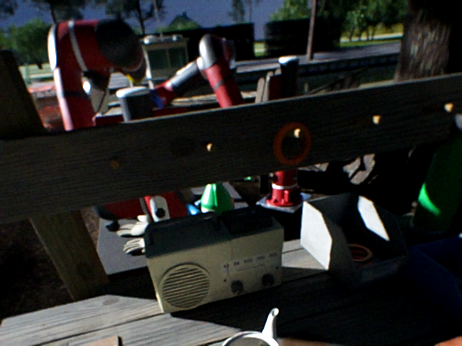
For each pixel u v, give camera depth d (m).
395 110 0.692
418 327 0.572
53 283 2.156
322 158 0.712
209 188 1.316
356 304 0.636
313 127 0.662
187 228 0.634
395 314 0.603
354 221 0.800
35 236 2.766
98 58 0.830
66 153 0.563
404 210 2.560
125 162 0.600
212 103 6.719
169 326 0.630
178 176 0.644
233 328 0.610
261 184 3.067
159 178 0.636
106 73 1.194
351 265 0.639
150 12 21.165
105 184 0.614
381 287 0.669
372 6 25.217
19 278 2.243
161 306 0.636
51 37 0.798
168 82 1.548
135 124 0.566
